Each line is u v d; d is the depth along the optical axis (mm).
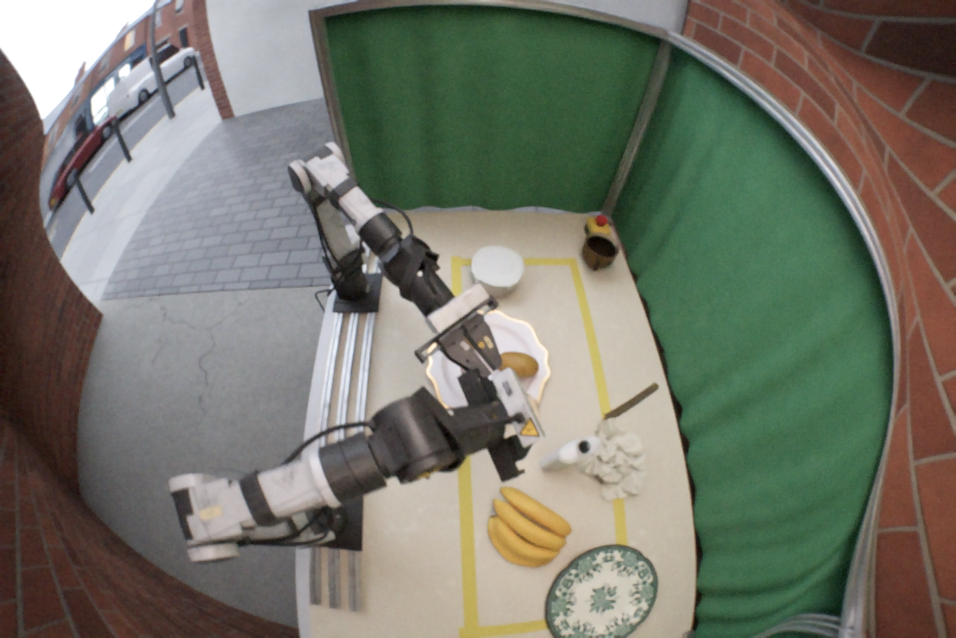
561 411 748
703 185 608
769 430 421
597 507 625
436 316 435
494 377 381
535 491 650
